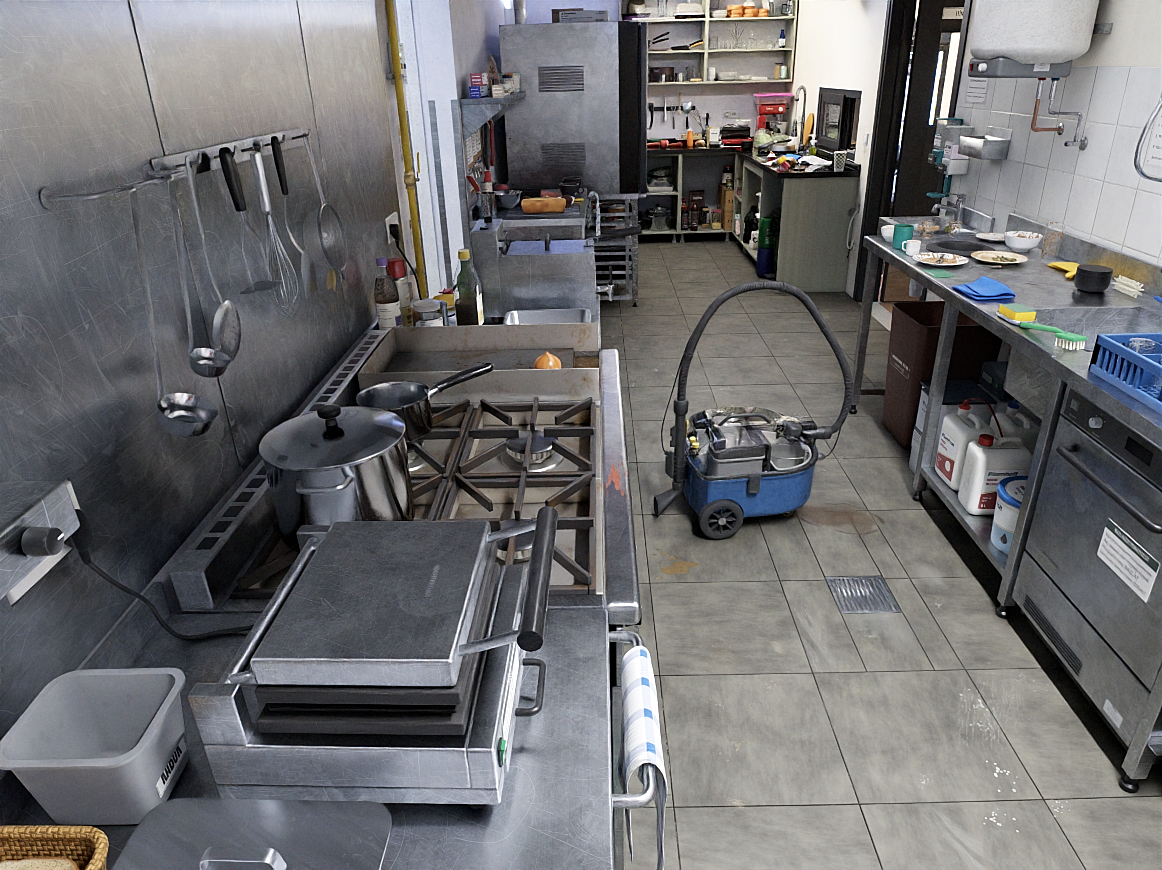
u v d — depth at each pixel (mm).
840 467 3381
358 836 764
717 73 7584
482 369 1754
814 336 4994
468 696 860
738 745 2018
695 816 1829
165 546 1213
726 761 1972
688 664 2298
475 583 932
